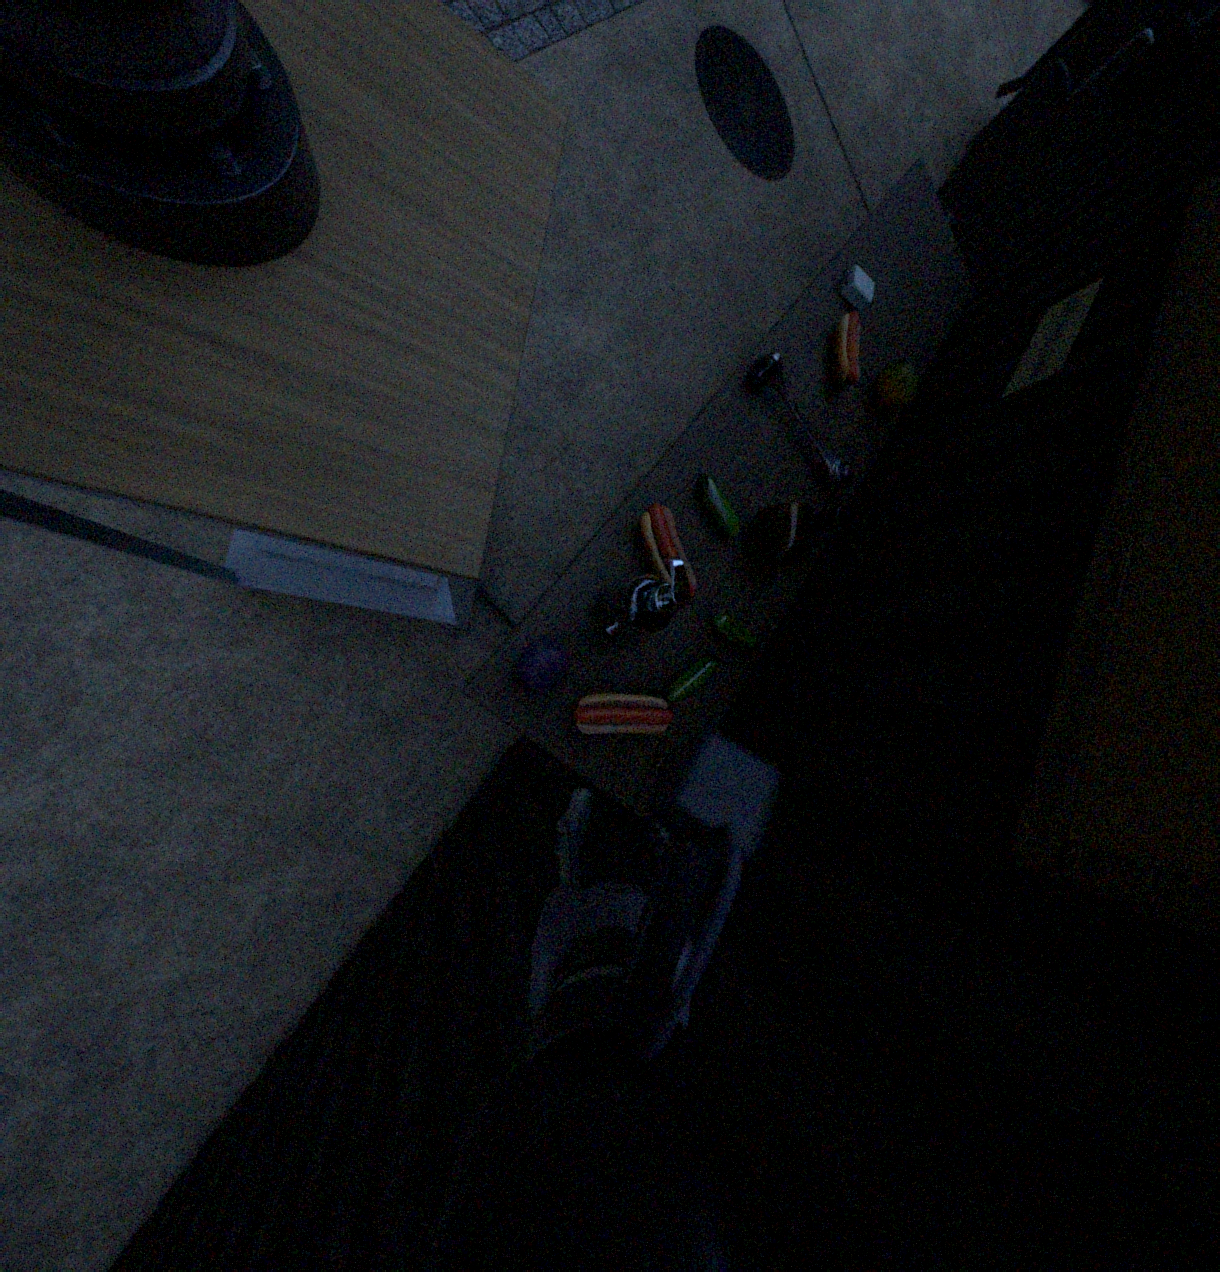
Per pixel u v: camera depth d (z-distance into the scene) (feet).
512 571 4.316
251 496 0.968
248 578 2.935
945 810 0.901
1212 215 1.479
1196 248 1.412
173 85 0.713
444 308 1.180
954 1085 0.673
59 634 2.818
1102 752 0.731
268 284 0.990
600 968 0.340
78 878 2.840
